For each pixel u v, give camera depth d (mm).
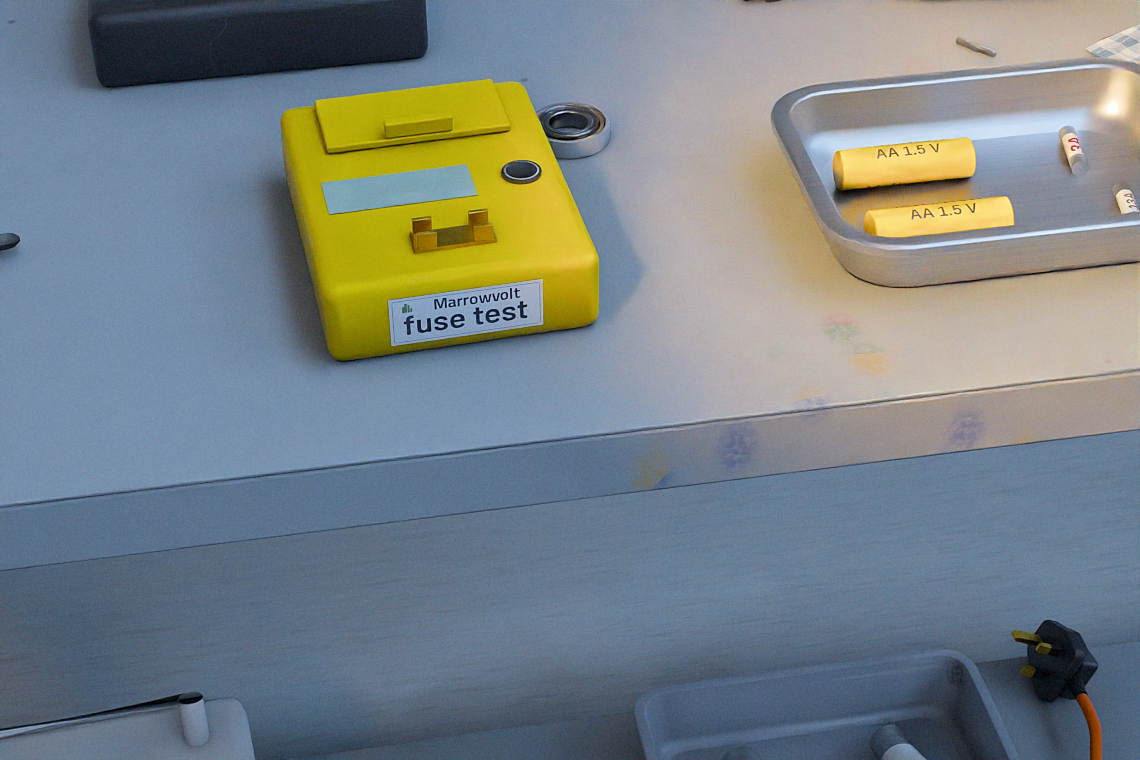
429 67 839
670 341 693
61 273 727
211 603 1497
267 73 836
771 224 748
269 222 751
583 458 661
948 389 672
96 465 645
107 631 1496
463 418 662
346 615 1528
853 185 752
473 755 1459
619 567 1548
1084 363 683
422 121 730
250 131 801
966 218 721
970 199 729
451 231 689
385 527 1484
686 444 666
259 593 1500
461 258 679
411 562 1508
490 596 1542
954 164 754
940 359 685
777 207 757
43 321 704
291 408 667
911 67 836
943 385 674
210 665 1533
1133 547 1633
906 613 1632
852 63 839
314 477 647
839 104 776
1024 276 722
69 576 1459
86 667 1512
